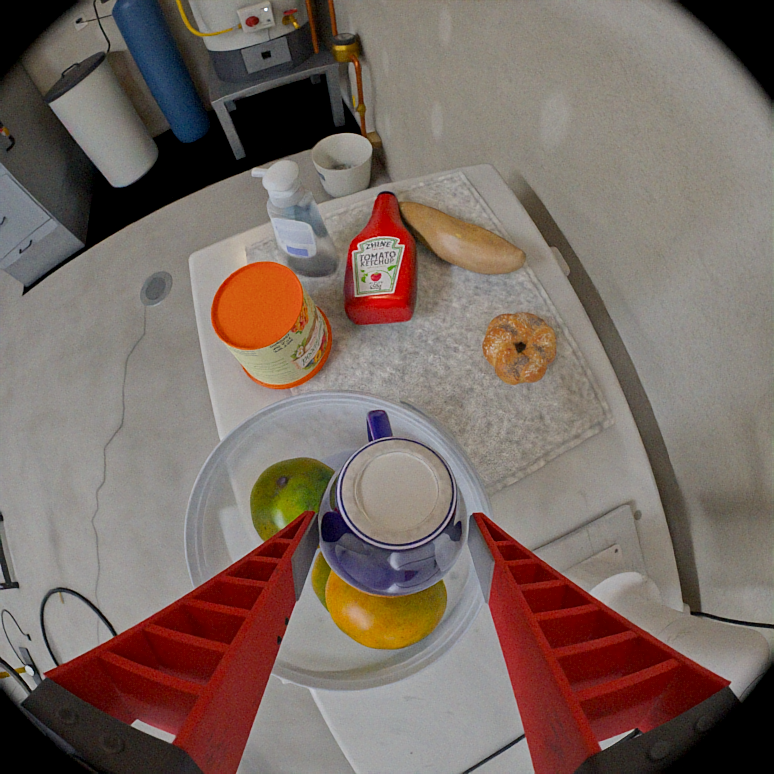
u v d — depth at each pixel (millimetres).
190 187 1624
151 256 1521
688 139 257
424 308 453
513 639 73
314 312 375
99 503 1232
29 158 1037
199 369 1359
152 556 1176
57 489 1249
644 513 378
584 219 520
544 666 53
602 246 505
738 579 321
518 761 294
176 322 1418
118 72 1232
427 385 429
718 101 182
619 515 366
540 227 656
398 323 450
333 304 460
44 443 1307
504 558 107
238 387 442
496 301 453
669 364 442
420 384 429
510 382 409
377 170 1577
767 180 177
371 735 322
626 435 405
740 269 267
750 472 309
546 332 410
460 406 421
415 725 325
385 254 414
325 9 1237
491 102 600
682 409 435
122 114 1290
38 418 1340
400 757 309
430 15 589
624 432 407
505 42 450
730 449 345
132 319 1437
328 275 471
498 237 412
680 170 294
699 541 423
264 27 993
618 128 354
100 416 1328
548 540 380
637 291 464
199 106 1564
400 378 432
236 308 342
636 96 292
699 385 389
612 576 283
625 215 426
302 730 981
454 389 426
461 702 331
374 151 1614
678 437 455
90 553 1175
